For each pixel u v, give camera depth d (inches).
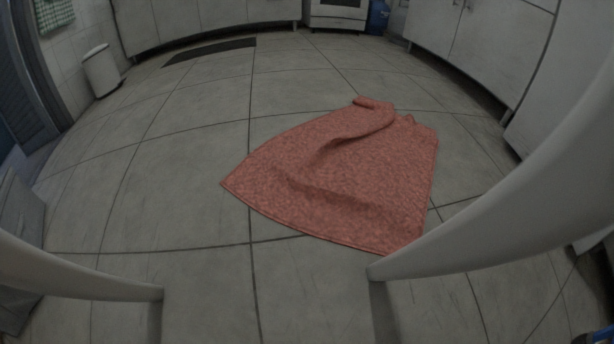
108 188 16.29
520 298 9.99
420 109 26.72
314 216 15.21
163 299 10.73
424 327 10.20
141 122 24.10
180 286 11.50
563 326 6.22
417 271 6.12
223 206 15.65
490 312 9.96
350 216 15.18
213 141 20.57
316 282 12.38
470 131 24.62
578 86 6.69
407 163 19.03
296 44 46.90
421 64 44.34
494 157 21.31
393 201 16.19
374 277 11.09
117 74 35.50
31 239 8.32
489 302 10.48
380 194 16.60
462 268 3.91
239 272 12.55
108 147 20.83
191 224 14.50
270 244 13.90
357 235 14.32
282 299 11.64
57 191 15.48
